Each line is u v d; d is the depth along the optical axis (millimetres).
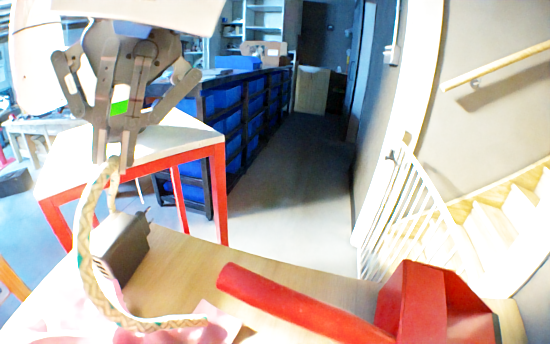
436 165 988
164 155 446
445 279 167
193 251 262
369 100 1663
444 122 857
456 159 919
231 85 1738
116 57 125
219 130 1577
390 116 1054
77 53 118
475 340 137
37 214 1566
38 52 239
